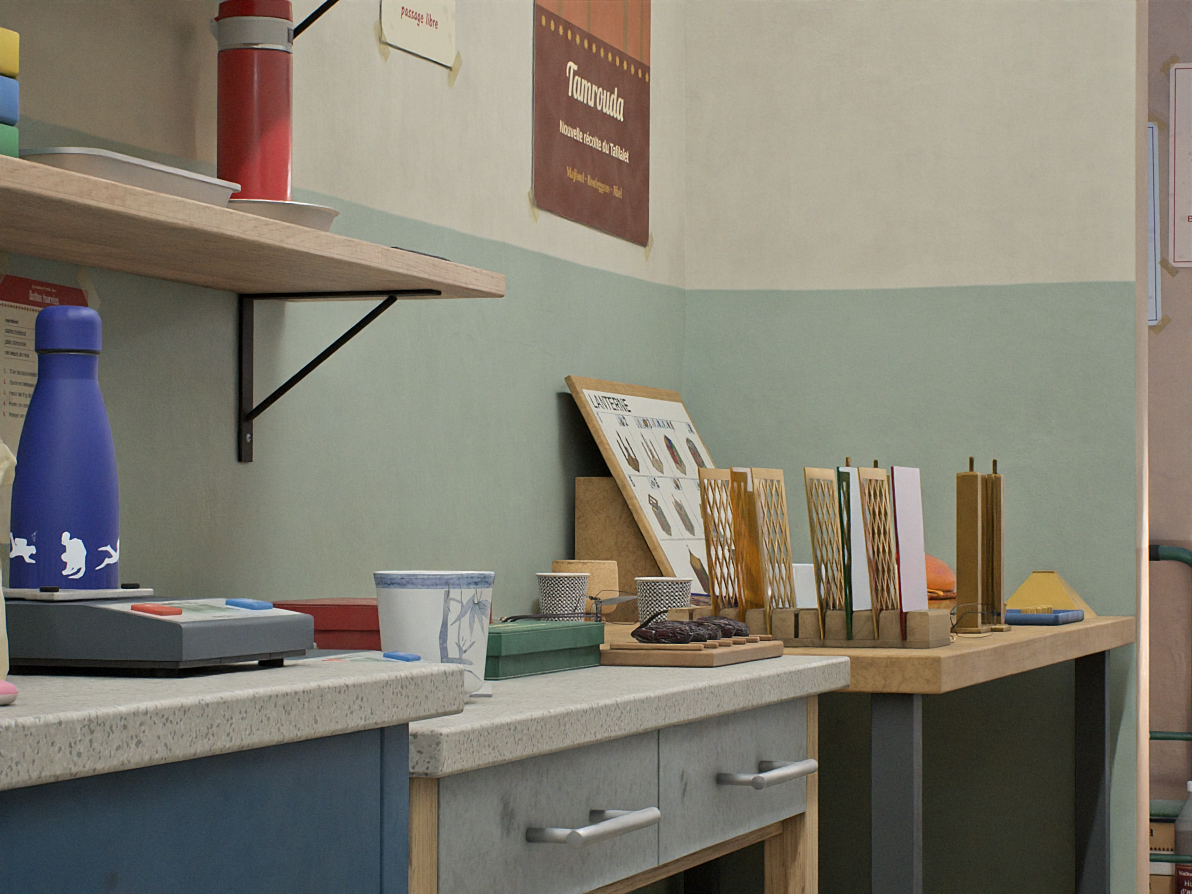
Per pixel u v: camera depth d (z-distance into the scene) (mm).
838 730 3998
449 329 3221
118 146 2488
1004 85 3948
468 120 3282
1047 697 3911
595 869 2025
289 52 2583
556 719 1872
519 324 3438
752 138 4057
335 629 2550
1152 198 6086
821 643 2839
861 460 3998
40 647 1477
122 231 2135
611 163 3762
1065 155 3920
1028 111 3937
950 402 3962
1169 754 6051
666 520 3606
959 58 3968
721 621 2572
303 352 2848
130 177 2094
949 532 3957
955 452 3958
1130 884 3871
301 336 2844
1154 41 6096
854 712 3992
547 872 1930
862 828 3985
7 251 2294
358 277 2526
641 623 3084
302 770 1479
